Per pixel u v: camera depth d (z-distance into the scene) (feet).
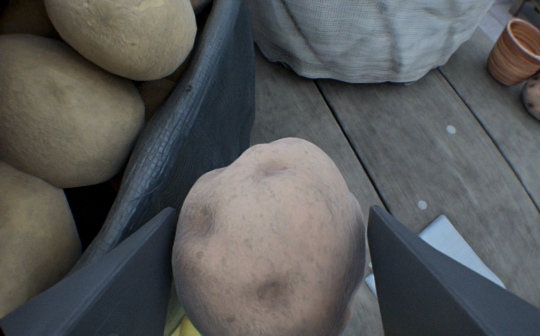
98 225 0.647
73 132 0.340
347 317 0.307
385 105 1.313
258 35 1.315
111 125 0.370
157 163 0.376
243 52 0.685
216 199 0.242
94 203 0.670
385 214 0.275
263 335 0.219
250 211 0.223
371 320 0.934
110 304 0.176
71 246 0.379
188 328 0.917
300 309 0.226
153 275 0.241
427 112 1.298
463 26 0.997
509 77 1.281
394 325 0.239
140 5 0.286
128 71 0.333
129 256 0.206
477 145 1.224
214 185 0.255
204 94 0.449
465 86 1.371
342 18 0.958
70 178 0.375
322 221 0.240
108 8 0.272
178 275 0.244
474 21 1.001
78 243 0.402
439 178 1.156
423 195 1.125
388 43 1.040
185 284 0.234
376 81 1.285
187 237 0.250
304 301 0.229
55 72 0.318
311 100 1.324
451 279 0.176
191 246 0.236
